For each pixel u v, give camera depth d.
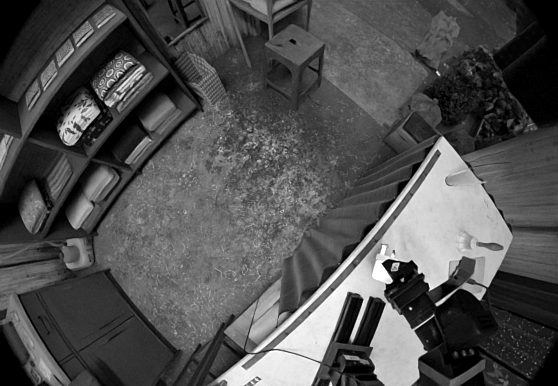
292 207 1.337
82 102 0.675
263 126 1.398
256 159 1.371
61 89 0.646
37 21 0.323
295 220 1.328
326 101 1.426
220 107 1.414
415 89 1.458
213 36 1.242
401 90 1.452
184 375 1.181
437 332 0.202
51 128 0.648
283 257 1.300
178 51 1.128
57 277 1.070
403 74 1.473
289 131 1.395
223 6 1.065
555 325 0.246
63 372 0.448
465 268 0.228
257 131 1.394
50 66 0.456
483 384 0.121
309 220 1.328
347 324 0.472
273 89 1.433
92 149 0.841
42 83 0.450
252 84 1.437
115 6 0.487
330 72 1.457
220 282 1.276
